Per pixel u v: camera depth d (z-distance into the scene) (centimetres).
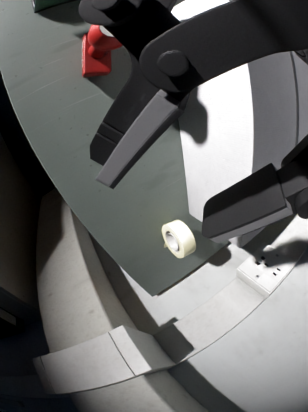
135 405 9.0
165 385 13.9
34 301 29.7
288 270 25.3
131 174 20.1
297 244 31.8
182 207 26.5
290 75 12.5
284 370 13.1
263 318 24.2
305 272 27.9
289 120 15.2
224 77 11.6
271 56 10.0
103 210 20.1
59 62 10.5
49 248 39.9
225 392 13.5
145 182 21.5
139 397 10.3
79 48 10.6
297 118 16.2
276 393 9.1
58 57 10.1
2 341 24.0
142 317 31.7
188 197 25.8
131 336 17.6
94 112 15.0
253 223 5.7
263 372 14.7
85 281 29.1
